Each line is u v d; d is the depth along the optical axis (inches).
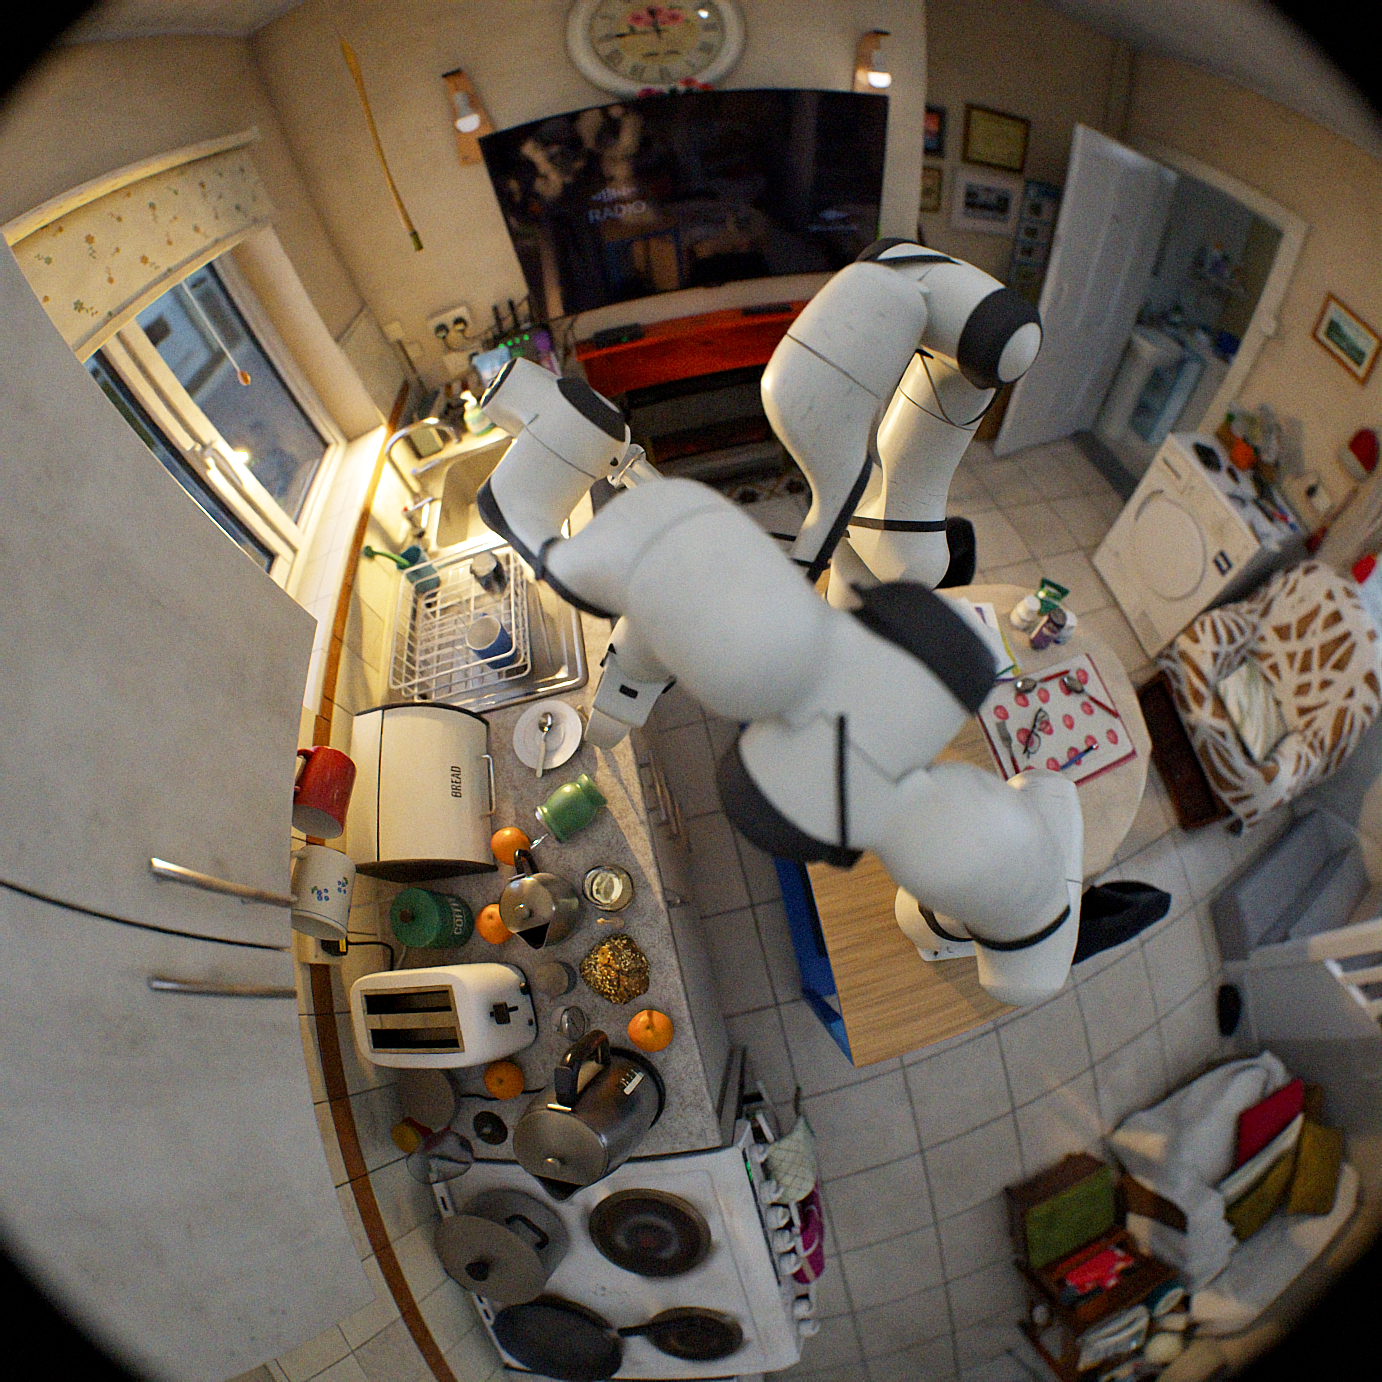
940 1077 49.03
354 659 40.14
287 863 15.51
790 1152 27.40
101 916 10.95
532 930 32.04
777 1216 22.22
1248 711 44.26
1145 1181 24.94
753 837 13.01
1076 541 84.66
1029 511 89.32
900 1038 25.10
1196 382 77.33
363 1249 13.72
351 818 30.66
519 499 18.54
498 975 27.29
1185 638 52.54
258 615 17.01
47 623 6.67
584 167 37.76
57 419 6.15
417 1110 23.23
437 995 26.20
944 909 11.40
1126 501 88.05
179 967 8.77
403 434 44.80
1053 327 68.26
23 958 3.52
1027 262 68.26
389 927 32.94
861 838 12.33
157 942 8.34
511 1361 12.80
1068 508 88.76
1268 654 46.11
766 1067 53.68
